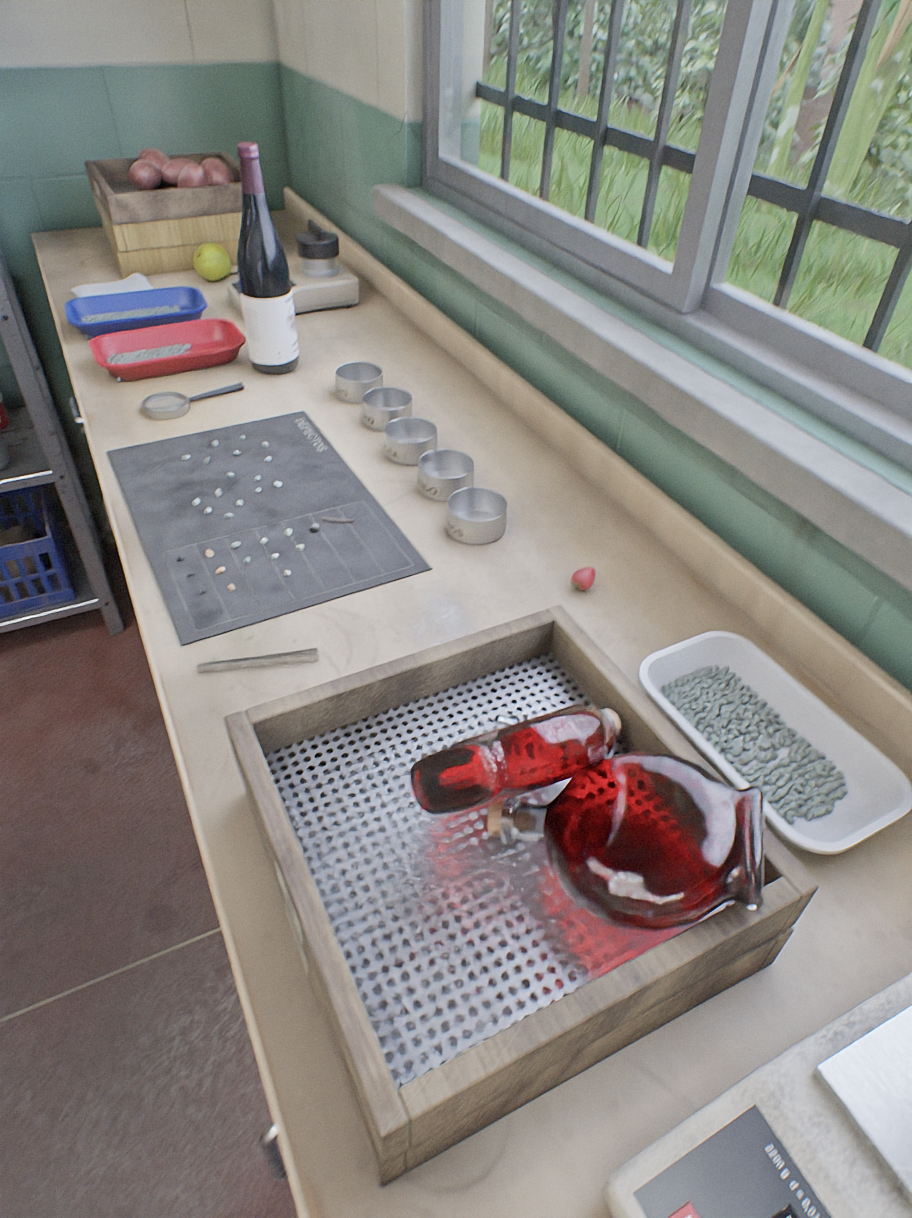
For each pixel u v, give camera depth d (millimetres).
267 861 601
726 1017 524
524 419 1147
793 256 831
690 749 569
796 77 5078
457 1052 449
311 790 639
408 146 1325
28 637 2058
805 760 678
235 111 1811
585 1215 442
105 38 1633
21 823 1638
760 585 800
